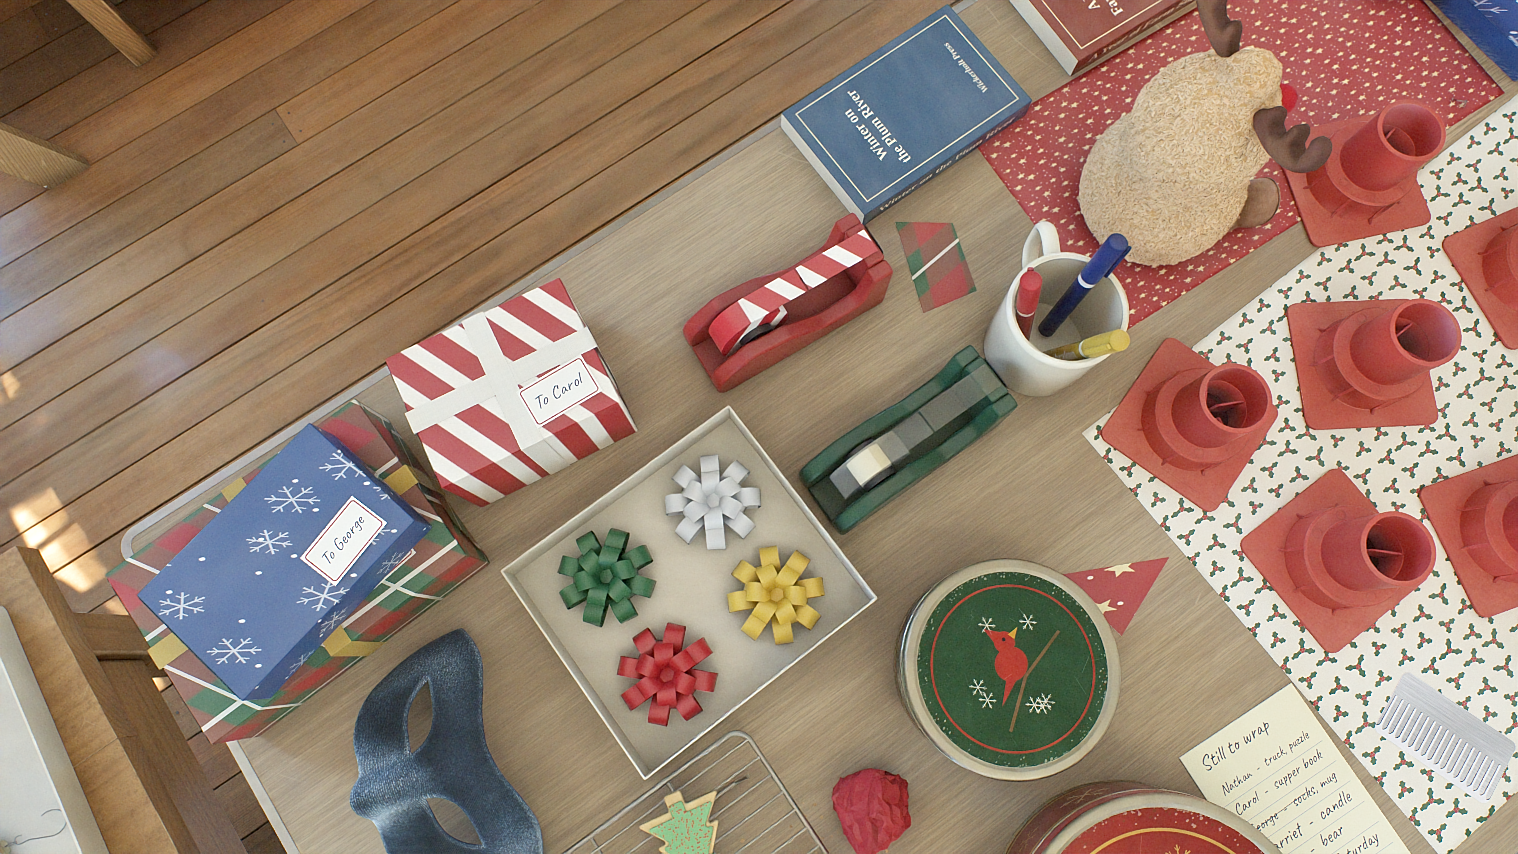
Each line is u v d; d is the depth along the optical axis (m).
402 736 0.634
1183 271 0.761
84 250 1.556
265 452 0.727
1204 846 0.598
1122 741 0.683
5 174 1.585
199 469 1.477
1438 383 0.741
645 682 0.664
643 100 1.617
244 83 1.622
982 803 0.673
